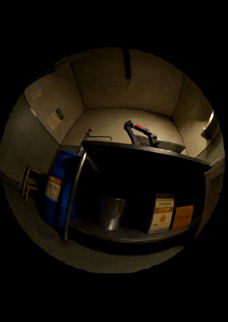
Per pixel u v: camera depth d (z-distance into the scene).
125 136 1.341
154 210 0.425
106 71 0.898
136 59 0.451
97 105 1.900
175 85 0.690
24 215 0.182
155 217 0.398
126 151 0.547
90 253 0.224
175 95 0.944
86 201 0.915
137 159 0.616
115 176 1.042
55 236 0.255
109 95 1.554
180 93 0.802
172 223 0.350
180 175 0.723
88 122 1.678
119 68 0.792
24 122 0.465
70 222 0.356
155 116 1.612
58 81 0.667
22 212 0.187
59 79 0.648
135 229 0.448
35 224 0.216
